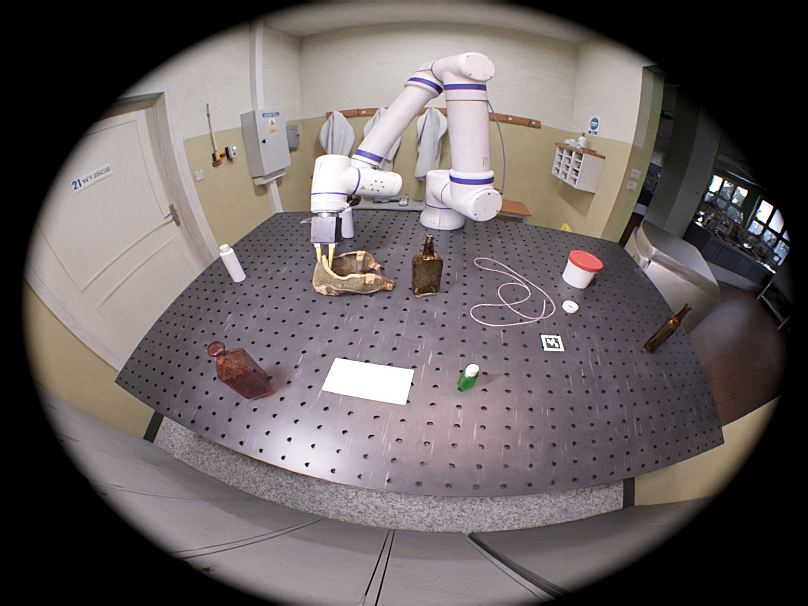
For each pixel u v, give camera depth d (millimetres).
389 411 503
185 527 200
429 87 556
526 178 2433
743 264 2096
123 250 874
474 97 524
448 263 905
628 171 1189
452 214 1068
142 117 538
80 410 447
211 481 732
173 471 578
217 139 1177
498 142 2144
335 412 495
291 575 173
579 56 930
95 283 711
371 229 1107
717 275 2536
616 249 1091
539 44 969
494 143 2163
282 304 741
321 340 643
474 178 779
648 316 711
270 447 416
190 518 257
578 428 445
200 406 469
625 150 1105
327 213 670
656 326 671
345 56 1368
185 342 609
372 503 899
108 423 630
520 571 253
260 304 741
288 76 1410
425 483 379
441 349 627
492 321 698
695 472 403
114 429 601
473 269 881
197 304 738
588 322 693
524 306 744
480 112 574
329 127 2113
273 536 362
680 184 2062
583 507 761
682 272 902
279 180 2170
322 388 537
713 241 2122
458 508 874
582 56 892
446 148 2303
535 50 1057
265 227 1180
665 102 1950
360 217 1215
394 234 1069
